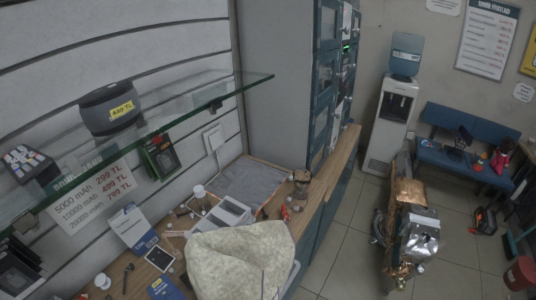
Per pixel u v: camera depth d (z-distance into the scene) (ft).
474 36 3.387
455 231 4.037
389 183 5.899
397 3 4.217
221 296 1.050
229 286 1.088
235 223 1.546
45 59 0.646
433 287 3.019
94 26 0.823
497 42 3.042
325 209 2.655
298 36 1.641
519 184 3.187
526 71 2.793
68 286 0.918
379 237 4.182
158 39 1.236
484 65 3.548
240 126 2.424
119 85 0.770
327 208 2.830
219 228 1.503
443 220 4.417
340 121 3.404
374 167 6.053
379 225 4.346
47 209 0.794
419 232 2.557
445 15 3.624
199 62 1.636
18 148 0.565
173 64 1.451
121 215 1.200
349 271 3.739
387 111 5.300
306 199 1.947
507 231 3.241
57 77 0.737
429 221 2.685
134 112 0.818
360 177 6.235
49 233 0.814
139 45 1.130
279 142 2.425
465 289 2.731
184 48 1.456
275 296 1.235
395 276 2.826
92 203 1.087
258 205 1.873
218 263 1.174
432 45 4.252
